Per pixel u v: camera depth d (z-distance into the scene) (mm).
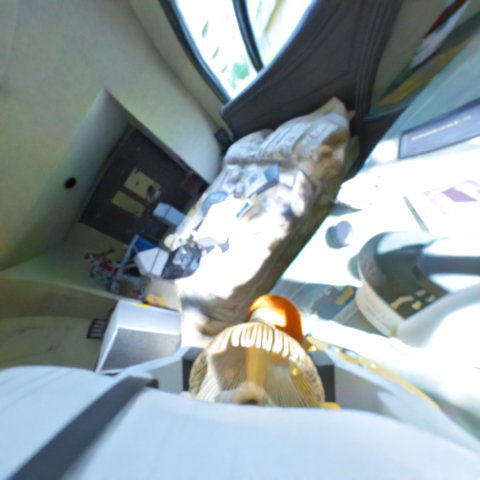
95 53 1300
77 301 2322
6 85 1217
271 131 1369
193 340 877
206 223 1073
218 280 878
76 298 2291
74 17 1225
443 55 497
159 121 1844
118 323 949
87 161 2528
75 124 1411
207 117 2130
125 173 3391
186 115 1975
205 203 1460
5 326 1874
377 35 521
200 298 900
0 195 1413
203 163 2479
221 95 1578
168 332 1226
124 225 3965
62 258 3153
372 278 78
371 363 128
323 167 754
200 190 3112
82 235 3854
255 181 1114
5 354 1730
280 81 885
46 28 1200
